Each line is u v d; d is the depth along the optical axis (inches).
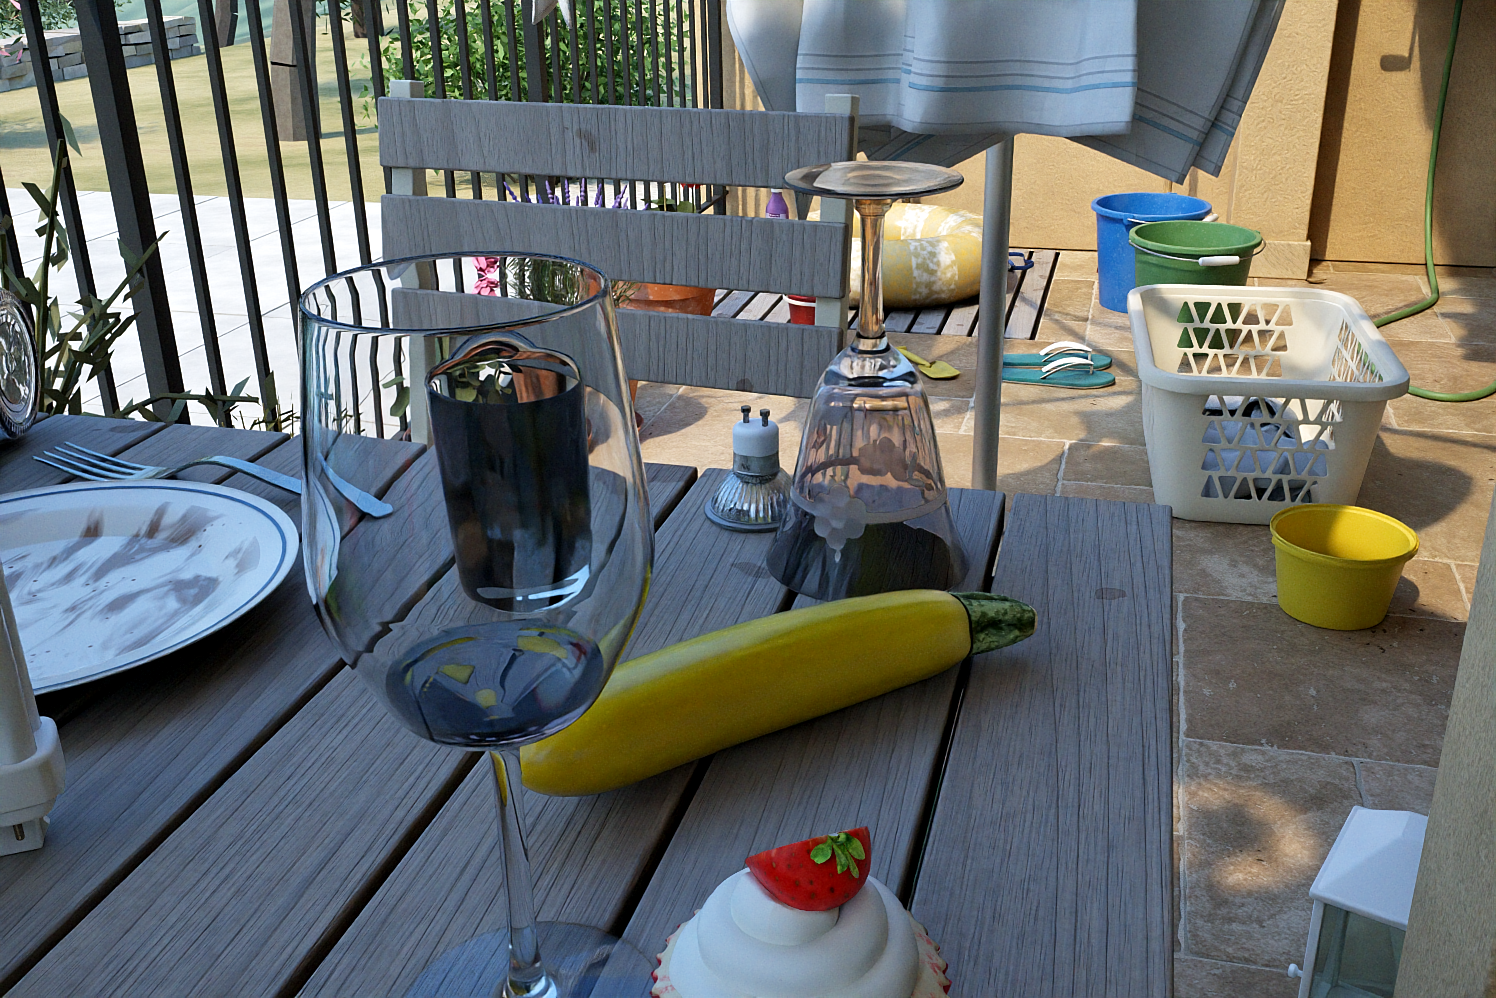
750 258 44.81
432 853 17.44
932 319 141.11
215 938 16.10
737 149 44.16
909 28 58.62
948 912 16.28
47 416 32.45
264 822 18.08
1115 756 19.09
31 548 25.10
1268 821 65.94
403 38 96.90
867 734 19.69
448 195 105.22
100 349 52.09
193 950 15.92
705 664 18.49
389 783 18.82
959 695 21.70
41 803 17.07
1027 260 158.32
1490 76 148.88
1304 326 109.92
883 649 19.73
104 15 68.30
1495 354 128.22
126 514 25.76
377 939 16.03
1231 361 127.79
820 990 12.35
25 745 16.85
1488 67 148.61
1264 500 94.57
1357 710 74.47
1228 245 132.67
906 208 157.30
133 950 15.94
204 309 78.33
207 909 16.56
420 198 48.48
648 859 17.38
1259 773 69.45
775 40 58.94
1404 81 151.09
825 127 43.04
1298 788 68.26
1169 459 95.05
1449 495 99.70
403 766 19.18
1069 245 166.44
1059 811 17.99
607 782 17.66
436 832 17.83
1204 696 76.01
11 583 23.84
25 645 21.86
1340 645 80.73
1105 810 17.99
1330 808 66.76
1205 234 133.87
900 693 20.66
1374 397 88.98
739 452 25.92
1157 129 59.89
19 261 64.89
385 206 49.01
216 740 19.85
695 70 158.36
